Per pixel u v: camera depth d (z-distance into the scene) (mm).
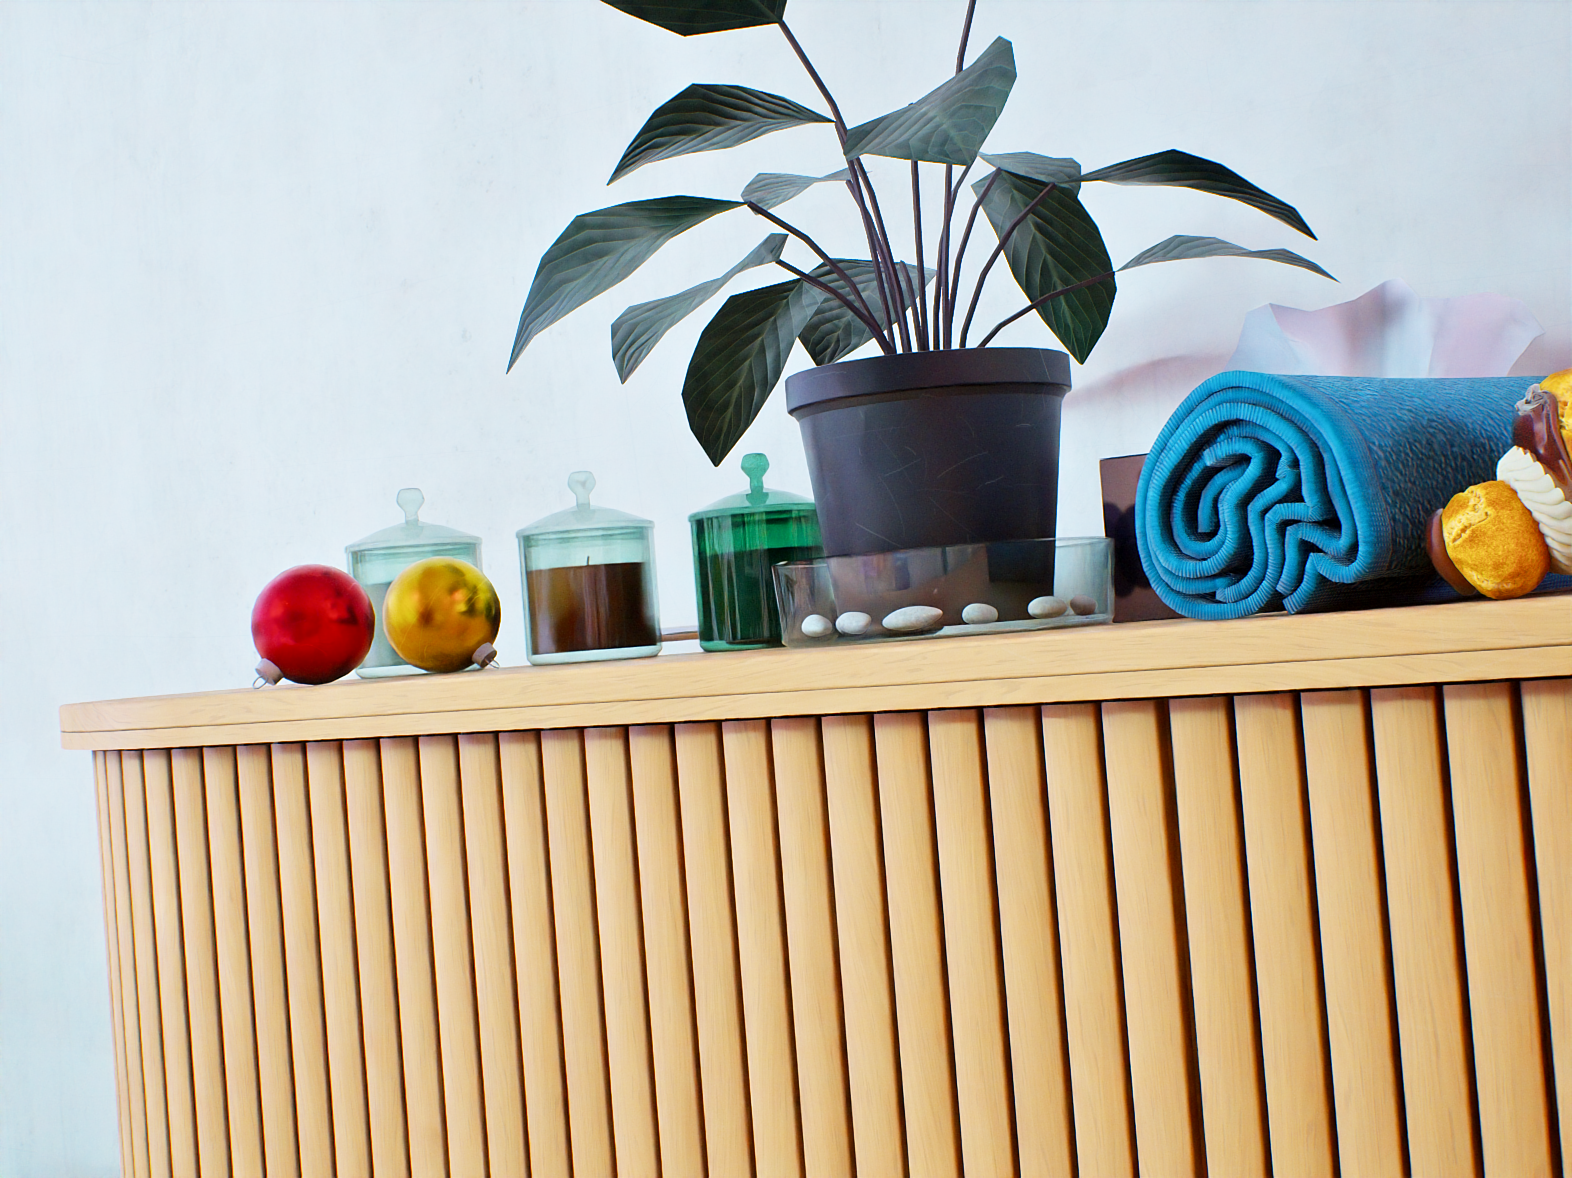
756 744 763
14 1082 1747
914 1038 728
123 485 1653
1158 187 1158
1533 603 596
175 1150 951
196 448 1604
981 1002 713
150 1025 963
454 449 1455
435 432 1465
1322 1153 647
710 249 1329
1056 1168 698
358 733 856
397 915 866
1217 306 1140
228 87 1575
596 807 805
